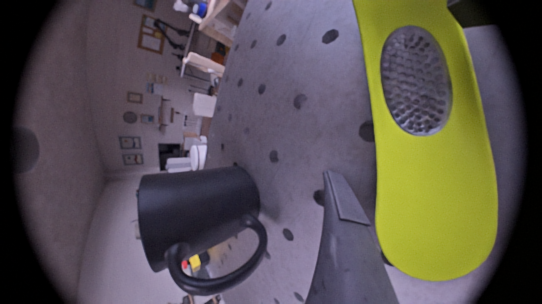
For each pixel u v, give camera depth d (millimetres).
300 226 84
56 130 710
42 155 534
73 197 921
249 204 105
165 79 2009
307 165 81
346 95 62
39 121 490
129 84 1647
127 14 1092
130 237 1398
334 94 67
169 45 1754
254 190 115
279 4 95
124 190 1968
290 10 86
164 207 61
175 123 2627
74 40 705
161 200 63
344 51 60
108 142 1785
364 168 56
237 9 774
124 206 1727
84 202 1127
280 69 96
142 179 67
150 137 2373
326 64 69
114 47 1218
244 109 136
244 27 142
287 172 93
